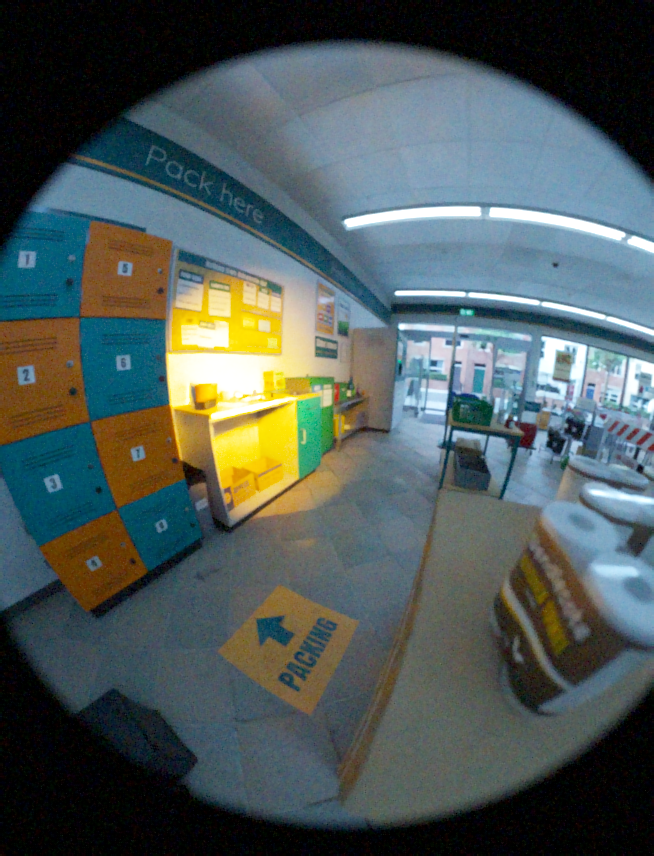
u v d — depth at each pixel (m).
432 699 0.168
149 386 0.797
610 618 0.081
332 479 2.296
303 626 0.832
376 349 3.690
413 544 1.411
